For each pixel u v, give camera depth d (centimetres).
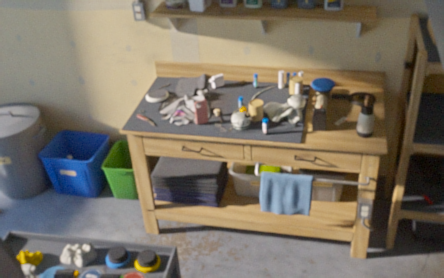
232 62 341.1
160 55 349.6
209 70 345.8
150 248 221.4
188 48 342.0
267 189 297.6
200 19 328.7
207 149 300.7
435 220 308.6
